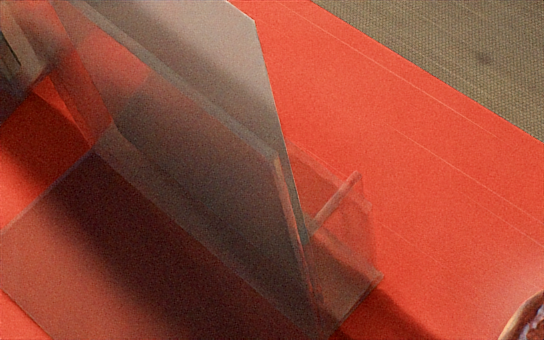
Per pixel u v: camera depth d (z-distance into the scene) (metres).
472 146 0.480
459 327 0.438
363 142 0.483
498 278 0.448
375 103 0.494
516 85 1.779
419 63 1.808
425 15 1.859
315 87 0.499
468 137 0.483
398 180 0.473
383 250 0.456
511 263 0.451
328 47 0.511
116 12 0.336
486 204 0.465
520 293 0.444
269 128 0.310
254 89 0.293
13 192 0.477
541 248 0.454
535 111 1.752
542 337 0.387
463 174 0.473
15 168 0.484
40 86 0.506
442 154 0.479
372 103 0.494
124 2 0.321
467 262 0.452
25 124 0.495
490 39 1.828
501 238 0.457
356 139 0.484
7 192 0.477
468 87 1.781
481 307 0.442
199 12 0.279
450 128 0.485
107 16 0.347
